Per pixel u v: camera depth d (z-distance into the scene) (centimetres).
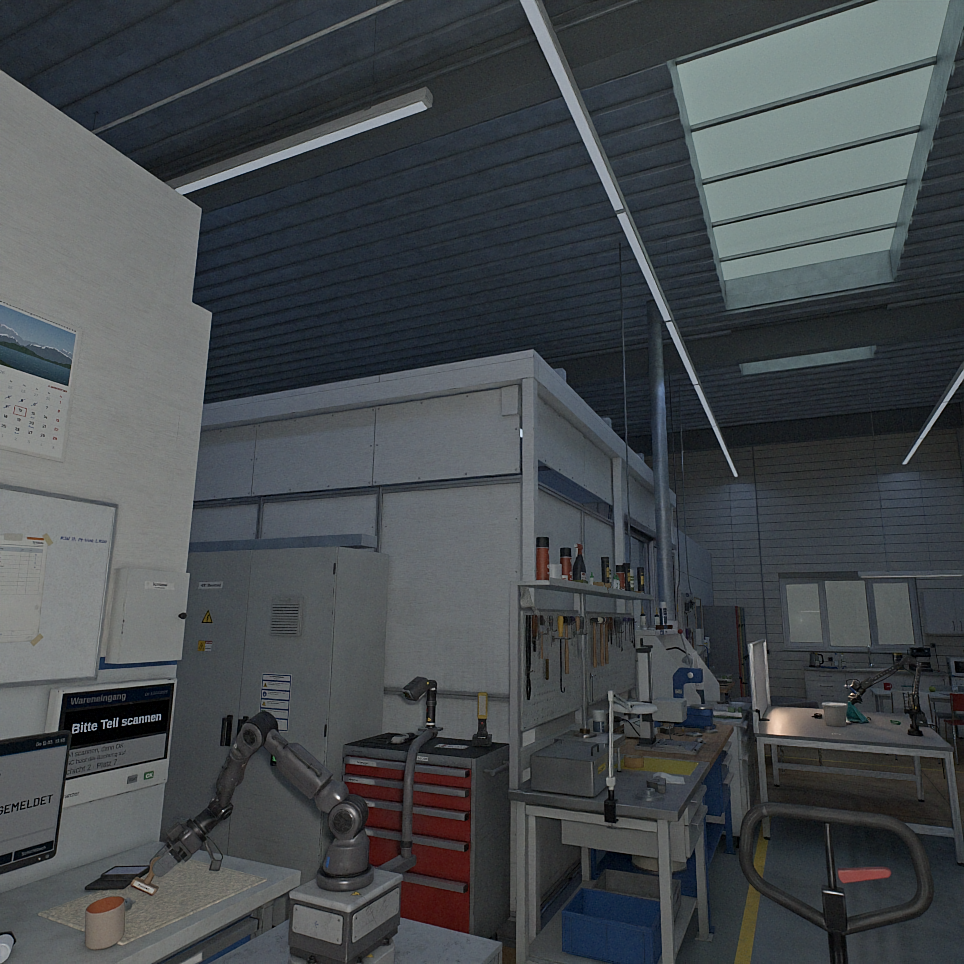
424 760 322.8
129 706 212.9
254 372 930.6
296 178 462.7
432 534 401.9
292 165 449.5
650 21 362.0
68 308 211.0
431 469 411.2
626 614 521.2
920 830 467.3
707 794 442.9
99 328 220.2
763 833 506.4
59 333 207.4
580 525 477.3
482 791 316.0
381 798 328.5
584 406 475.6
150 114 453.2
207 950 170.8
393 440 427.2
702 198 565.1
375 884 153.0
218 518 477.8
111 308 224.7
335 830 153.4
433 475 409.8
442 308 742.8
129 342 230.0
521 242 604.8
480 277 674.5
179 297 250.8
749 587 1156.5
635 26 365.3
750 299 730.7
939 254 618.3
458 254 632.2
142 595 219.7
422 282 676.5
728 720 506.8
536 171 514.0
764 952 333.0
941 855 474.5
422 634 392.0
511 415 394.7
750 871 145.3
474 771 311.3
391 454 425.8
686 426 1169.5
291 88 434.3
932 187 521.3
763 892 143.5
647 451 1230.4
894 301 716.5
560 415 451.7
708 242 608.2
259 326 793.4
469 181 519.5
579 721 395.2
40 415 200.2
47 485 200.8
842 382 955.5
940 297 700.6
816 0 326.5
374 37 396.6
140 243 237.0
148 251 239.8
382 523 418.4
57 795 178.4
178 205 253.7
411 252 623.9
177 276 250.7
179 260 252.1
